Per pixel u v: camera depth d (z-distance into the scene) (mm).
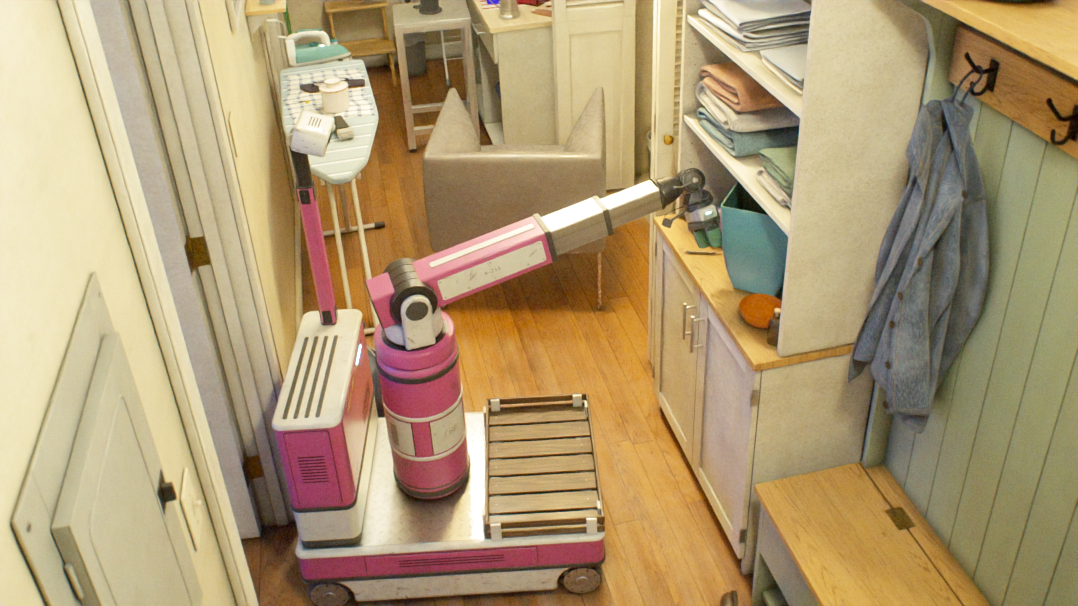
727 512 2790
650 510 2998
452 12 5065
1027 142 1783
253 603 1819
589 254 4307
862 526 2327
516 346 3750
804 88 2050
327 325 2760
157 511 1208
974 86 1804
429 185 3684
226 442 2765
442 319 2608
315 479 2487
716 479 2844
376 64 6467
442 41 6077
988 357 1996
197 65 2276
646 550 2865
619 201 2583
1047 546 1899
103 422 1042
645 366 3608
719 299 2619
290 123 3580
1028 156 1786
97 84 1248
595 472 2754
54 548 897
